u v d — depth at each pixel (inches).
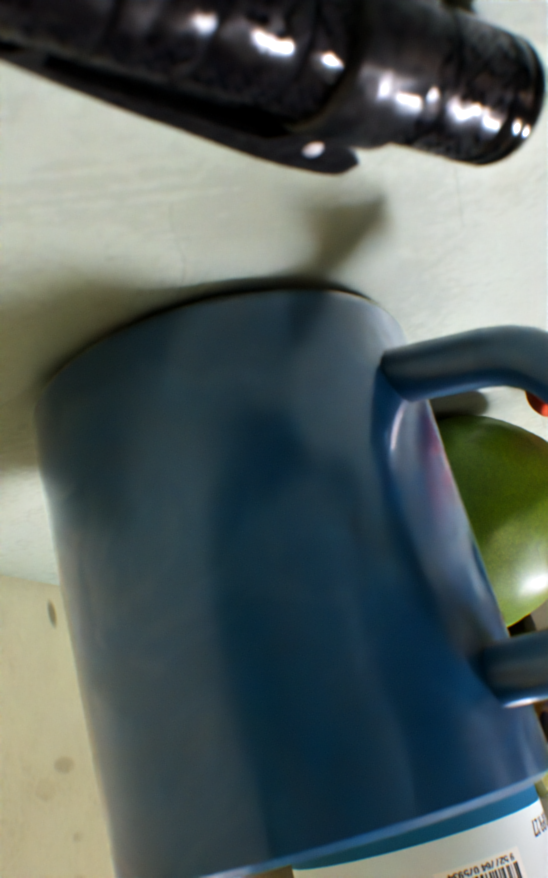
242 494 5.79
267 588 5.59
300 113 3.88
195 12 3.25
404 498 6.09
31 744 11.26
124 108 3.89
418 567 5.89
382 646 5.54
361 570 5.70
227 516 5.76
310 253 6.27
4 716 10.94
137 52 3.31
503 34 4.22
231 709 5.42
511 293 7.74
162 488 5.92
